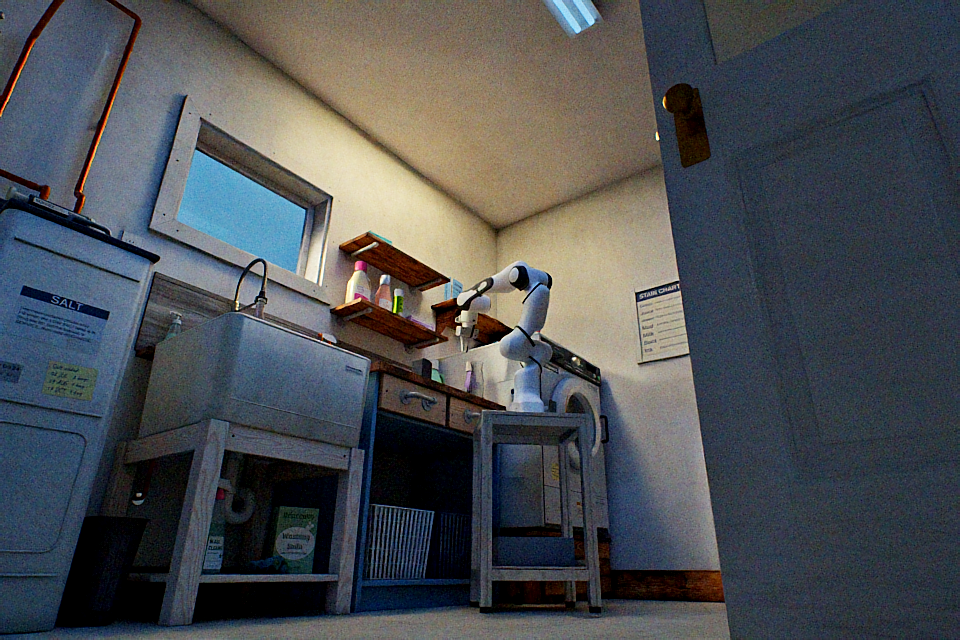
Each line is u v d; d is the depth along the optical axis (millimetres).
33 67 2090
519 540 2131
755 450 810
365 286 2948
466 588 2449
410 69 3055
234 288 2530
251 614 1850
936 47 834
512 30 2830
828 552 720
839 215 845
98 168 2188
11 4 2081
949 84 807
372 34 2856
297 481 2365
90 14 2306
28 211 1483
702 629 1468
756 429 818
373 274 3257
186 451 1720
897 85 851
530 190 4023
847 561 705
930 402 708
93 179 2164
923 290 750
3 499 1306
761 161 956
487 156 3695
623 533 3109
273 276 2686
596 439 3125
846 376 773
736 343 875
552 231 4132
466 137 3533
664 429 3159
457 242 4009
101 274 1586
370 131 3490
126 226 2220
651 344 3363
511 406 2459
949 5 842
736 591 768
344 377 2091
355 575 1997
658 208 3651
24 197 1854
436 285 3479
